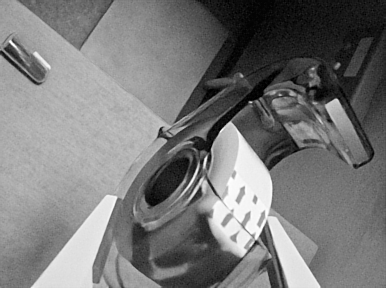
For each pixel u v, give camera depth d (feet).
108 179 1.267
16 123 1.115
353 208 1.803
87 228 0.309
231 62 4.372
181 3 4.011
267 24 4.160
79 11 3.734
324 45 2.899
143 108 1.297
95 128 1.230
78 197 1.227
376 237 1.597
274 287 0.295
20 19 1.085
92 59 3.663
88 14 3.779
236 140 0.351
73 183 1.215
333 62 2.260
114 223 0.331
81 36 3.775
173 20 3.993
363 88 1.954
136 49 3.851
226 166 0.332
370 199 1.744
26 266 1.168
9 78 1.091
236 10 4.543
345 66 2.132
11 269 1.146
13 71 1.094
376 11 2.547
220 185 0.318
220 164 0.342
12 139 1.114
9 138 1.110
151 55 3.930
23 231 1.155
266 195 0.351
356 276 1.569
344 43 2.270
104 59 3.716
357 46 2.137
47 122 1.158
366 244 1.621
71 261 0.265
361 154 0.304
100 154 1.247
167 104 4.068
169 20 3.974
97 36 3.658
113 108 1.250
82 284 0.245
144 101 3.951
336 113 0.284
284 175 2.424
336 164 2.080
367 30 2.136
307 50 3.082
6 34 1.072
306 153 2.361
